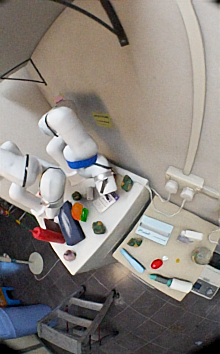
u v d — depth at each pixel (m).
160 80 0.197
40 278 1.193
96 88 0.336
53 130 0.355
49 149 0.519
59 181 0.316
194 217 0.507
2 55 0.152
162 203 0.630
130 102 0.308
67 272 1.194
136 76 0.225
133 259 0.479
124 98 0.309
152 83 0.216
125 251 0.520
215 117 0.170
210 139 0.217
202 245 0.403
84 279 1.086
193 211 0.528
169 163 0.405
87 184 0.666
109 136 0.540
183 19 0.051
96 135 0.614
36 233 0.378
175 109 0.233
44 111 0.650
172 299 0.636
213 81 0.119
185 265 0.384
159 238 0.477
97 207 0.550
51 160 0.827
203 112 0.175
